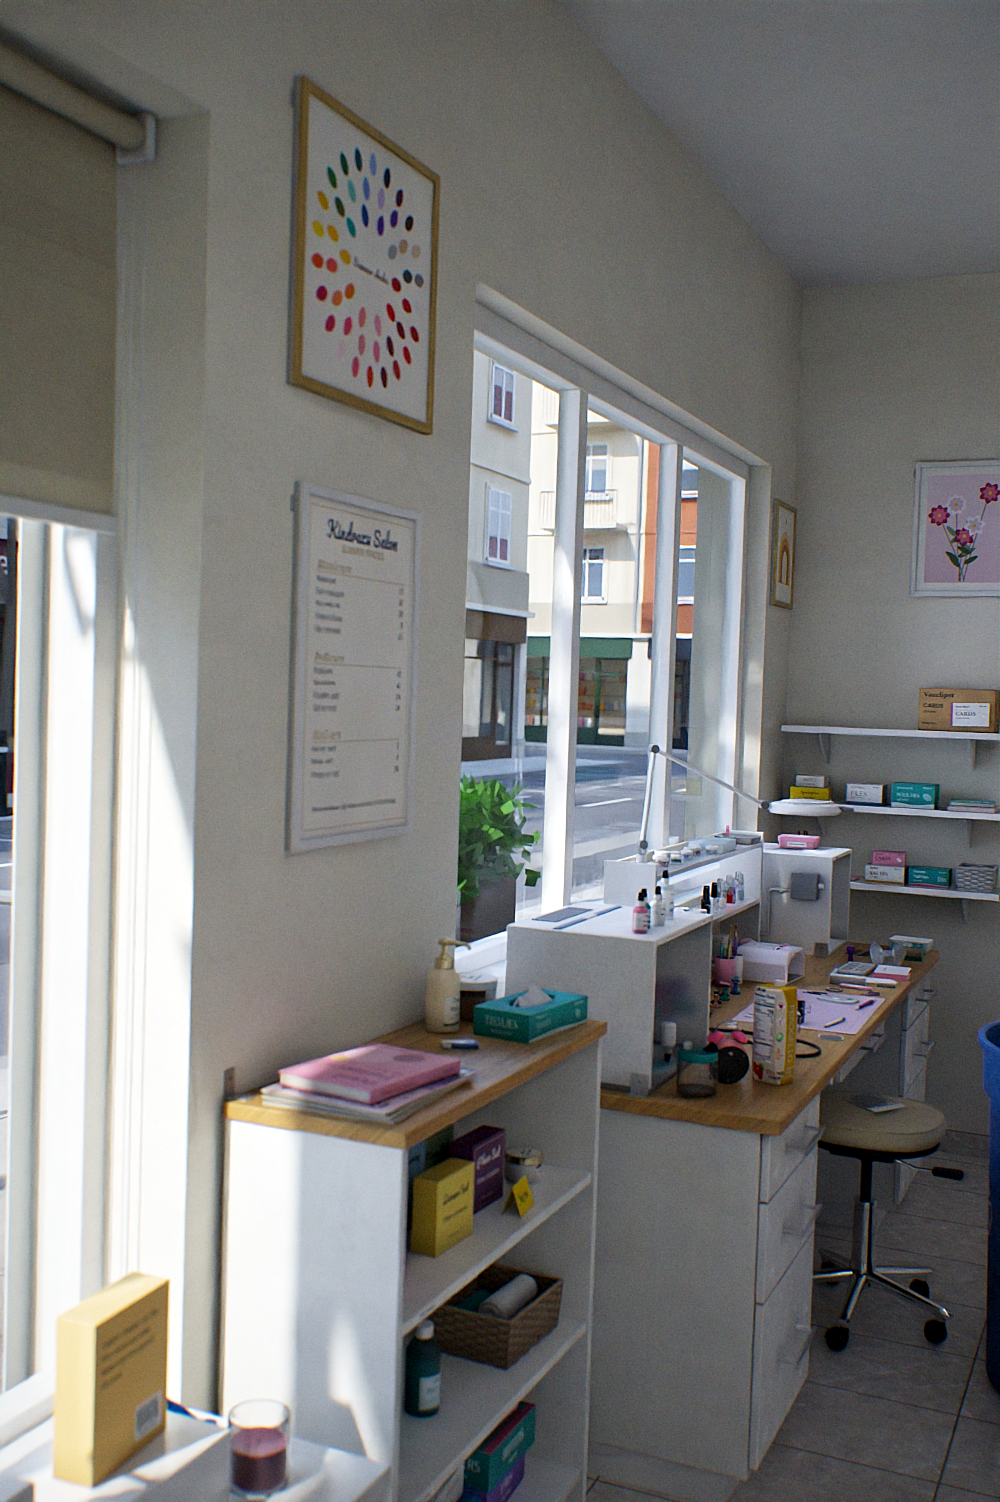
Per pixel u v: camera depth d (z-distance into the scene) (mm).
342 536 2348
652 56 3326
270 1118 2085
